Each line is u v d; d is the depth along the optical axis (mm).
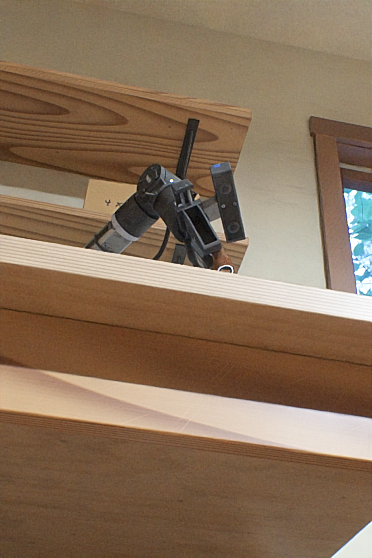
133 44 1994
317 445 466
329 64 2126
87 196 1313
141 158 1560
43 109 1471
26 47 1887
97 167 1588
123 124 1489
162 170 1057
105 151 1550
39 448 660
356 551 1164
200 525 792
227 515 764
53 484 725
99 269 462
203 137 1504
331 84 2057
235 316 481
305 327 486
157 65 1950
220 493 718
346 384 502
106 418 449
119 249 1130
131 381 470
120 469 687
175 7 2078
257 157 1775
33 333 479
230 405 473
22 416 444
